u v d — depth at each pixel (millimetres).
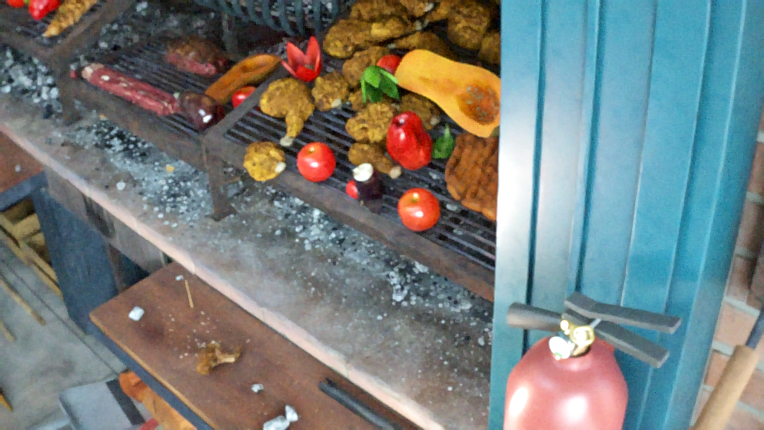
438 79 1657
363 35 1858
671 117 728
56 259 2745
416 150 1567
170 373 1638
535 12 784
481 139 1586
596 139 808
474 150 1577
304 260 1820
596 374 825
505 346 1038
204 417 1549
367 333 1624
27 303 3009
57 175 2272
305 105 1764
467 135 1603
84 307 2808
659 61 711
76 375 2692
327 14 2282
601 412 820
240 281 1771
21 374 2698
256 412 1546
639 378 897
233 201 2019
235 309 1789
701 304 829
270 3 2421
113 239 2154
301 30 2240
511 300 993
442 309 1660
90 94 2194
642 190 788
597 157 817
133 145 2262
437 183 1567
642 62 731
